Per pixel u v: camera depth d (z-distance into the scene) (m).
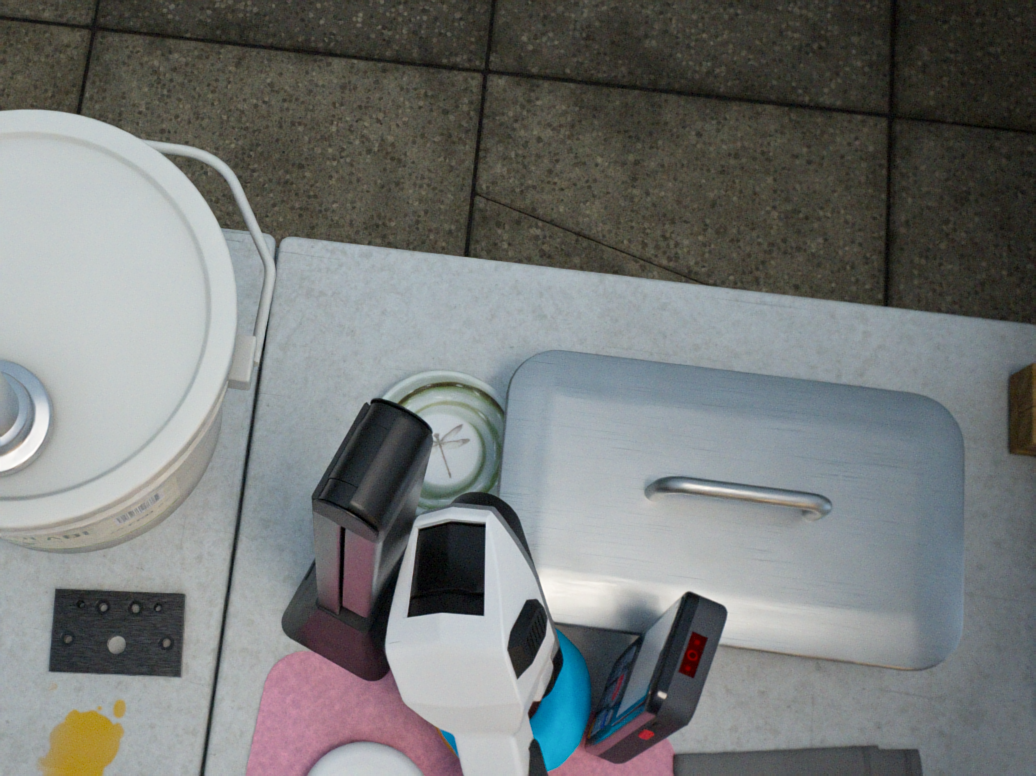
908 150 1.751
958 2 1.803
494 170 1.756
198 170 1.765
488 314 0.930
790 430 0.834
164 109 1.788
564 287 0.934
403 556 0.829
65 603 0.873
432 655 0.731
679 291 0.931
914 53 1.785
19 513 0.703
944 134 1.755
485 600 0.722
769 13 1.805
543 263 1.723
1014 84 1.771
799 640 0.804
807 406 0.840
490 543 0.734
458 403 0.904
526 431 0.840
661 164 1.754
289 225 1.743
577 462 0.832
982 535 0.884
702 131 1.764
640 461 0.831
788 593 0.809
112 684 0.872
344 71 1.797
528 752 0.760
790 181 1.744
